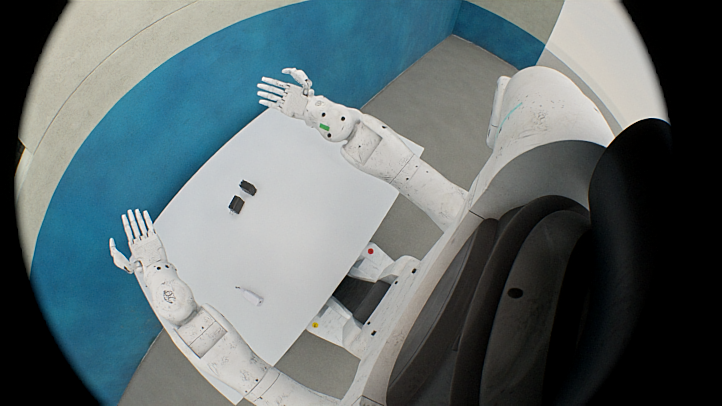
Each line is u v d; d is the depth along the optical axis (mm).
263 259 569
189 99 582
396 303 164
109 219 409
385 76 2106
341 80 1440
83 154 246
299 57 956
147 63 349
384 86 2254
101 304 340
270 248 588
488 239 93
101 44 156
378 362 85
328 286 539
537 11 2006
